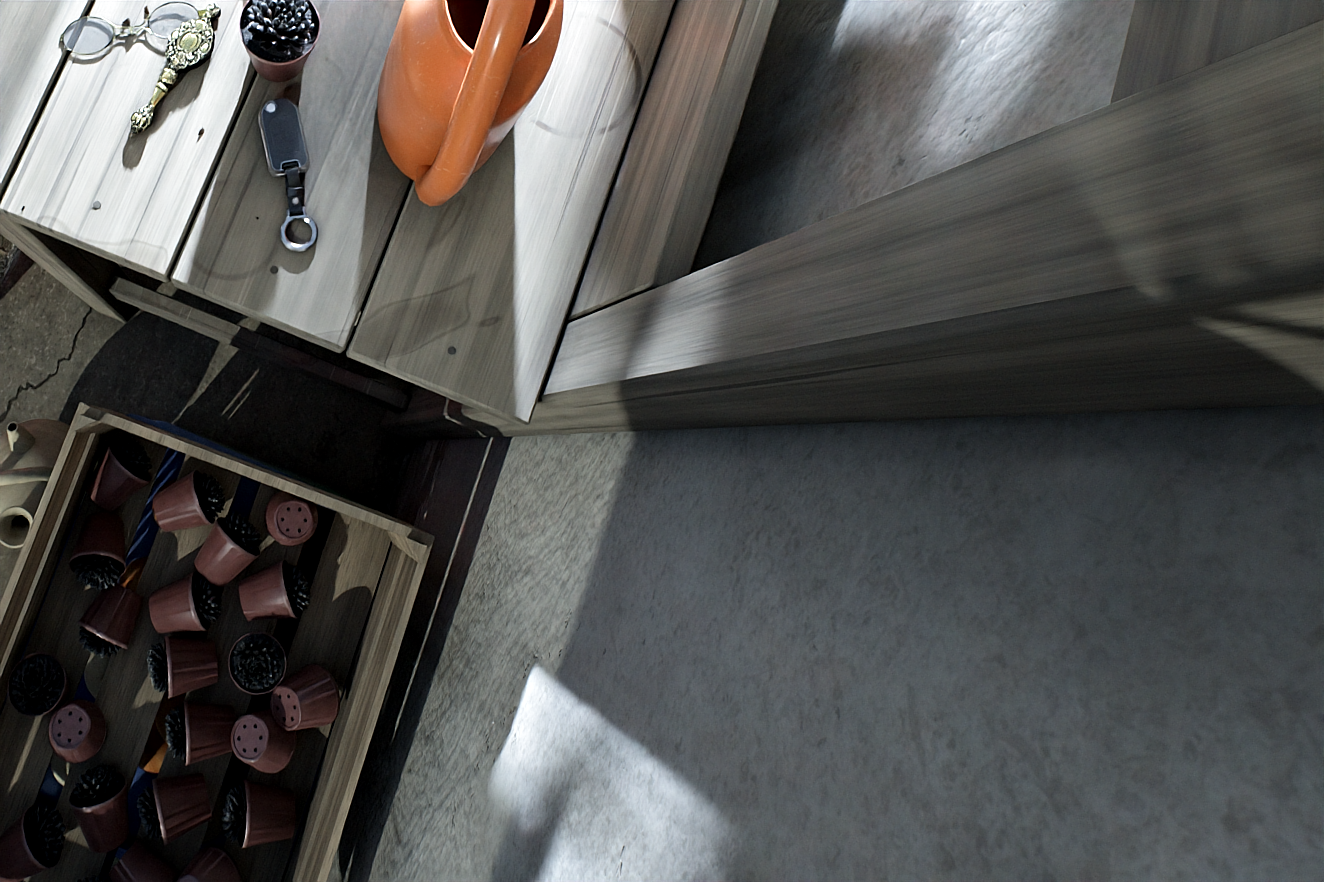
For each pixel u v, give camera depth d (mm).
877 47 465
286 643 1054
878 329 264
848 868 282
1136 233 190
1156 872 200
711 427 457
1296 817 180
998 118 351
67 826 829
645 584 487
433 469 1189
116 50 620
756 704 356
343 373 1188
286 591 838
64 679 808
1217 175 177
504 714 614
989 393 264
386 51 619
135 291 1210
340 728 805
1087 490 252
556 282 589
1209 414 227
